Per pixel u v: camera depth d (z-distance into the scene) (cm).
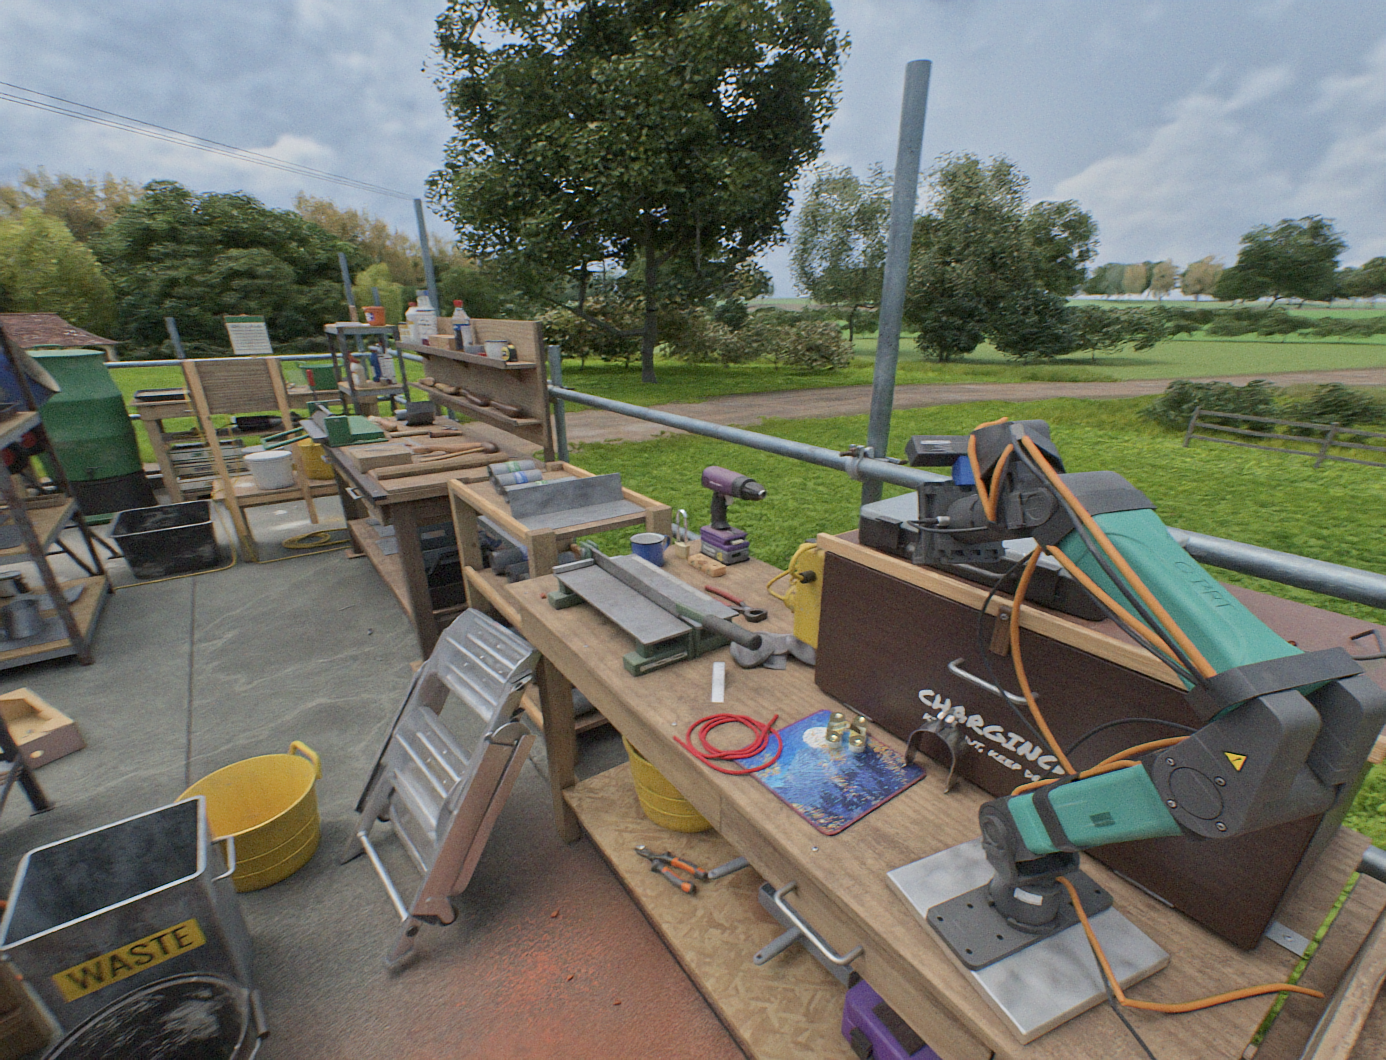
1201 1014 60.8
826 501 1287.7
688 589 135.3
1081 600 75.9
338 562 381.0
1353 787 70.1
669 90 2320.8
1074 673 73.3
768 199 2814.7
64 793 200.6
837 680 106.8
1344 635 72.6
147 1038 119.8
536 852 178.2
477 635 177.8
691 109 2386.6
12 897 115.5
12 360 291.9
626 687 113.2
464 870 149.3
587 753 217.8
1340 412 1738.1
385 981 144.4
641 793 159.0
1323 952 71.5
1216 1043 58.4
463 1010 138.4
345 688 255.4
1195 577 46.7
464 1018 136.8
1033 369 4068.8
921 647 90.6
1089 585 49.8
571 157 2299.8
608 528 193.2
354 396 427.8
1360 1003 48.1
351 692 252.7
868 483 156.7
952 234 4478.4
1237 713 40.4
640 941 153.1
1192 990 62.9
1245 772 40.3
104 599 334.0
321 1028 135.1
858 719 99.9
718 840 155.7
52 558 389.2
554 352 288.1
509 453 293.3
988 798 87.5
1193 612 44.8
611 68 2358.1
